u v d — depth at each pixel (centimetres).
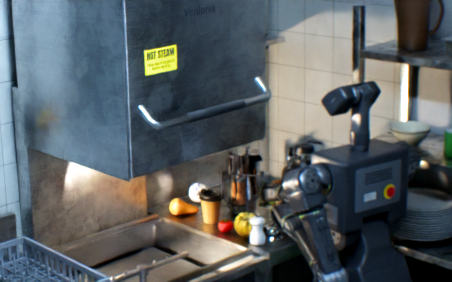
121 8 259.7
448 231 319.0
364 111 278.8
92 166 286.6
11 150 328.7
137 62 264.9
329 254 273.9
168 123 266.4
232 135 294.3
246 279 309.9
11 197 332.1
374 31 353.2
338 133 378.0
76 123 289.3
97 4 268.4
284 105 400.2
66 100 291.5
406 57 303.4
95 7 269.5
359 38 317.8
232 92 290.9
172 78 274.2
